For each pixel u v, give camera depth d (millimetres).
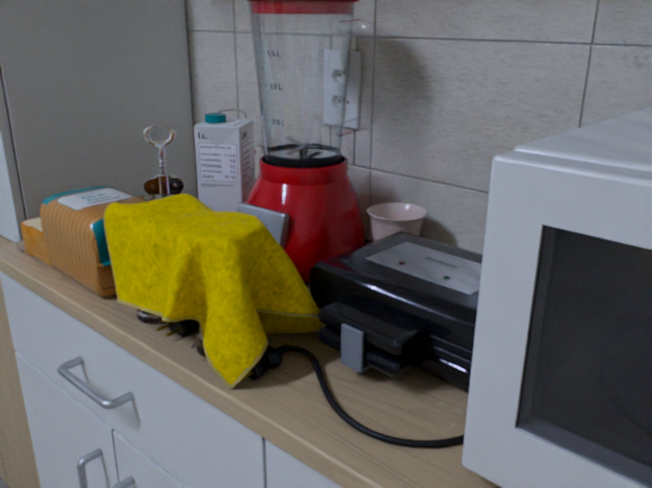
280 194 848
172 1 1173
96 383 851
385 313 638
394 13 892
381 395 612
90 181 1138
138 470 831
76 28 1052
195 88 1244
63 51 1045
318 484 566
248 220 655
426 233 953
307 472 573
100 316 768
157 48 1173
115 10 1095
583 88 743
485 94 829
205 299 632
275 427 568
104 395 843
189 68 1240
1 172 1045
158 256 660
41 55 1021
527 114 798
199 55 1209
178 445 734
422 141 915
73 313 812
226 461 667
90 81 1092
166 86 1207
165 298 655
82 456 962
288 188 846
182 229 628
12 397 1330
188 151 1282
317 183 847
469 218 895
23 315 977
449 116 874
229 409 613
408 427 565
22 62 1001
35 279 875
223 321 605
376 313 638
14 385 1299
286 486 602
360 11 930
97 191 891
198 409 679
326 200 852
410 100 911
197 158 964
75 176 1114
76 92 1079
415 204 953
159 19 1162
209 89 1215
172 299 611
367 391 618
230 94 1177
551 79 766
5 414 1399
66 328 873
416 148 925
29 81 1016
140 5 1127
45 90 1039
